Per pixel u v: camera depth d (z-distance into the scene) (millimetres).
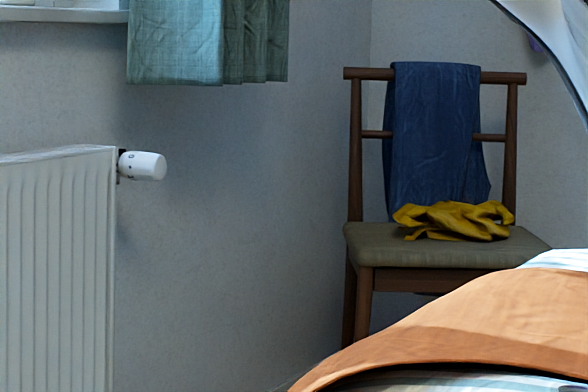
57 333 1960
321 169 3081
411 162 2881
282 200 2893
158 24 2114
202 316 2591
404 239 2602
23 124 1997
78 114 2132
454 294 1299
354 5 3184
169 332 2473
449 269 2546
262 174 2788
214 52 2092
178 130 2440
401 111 2873
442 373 965
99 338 2076
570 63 445
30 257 1883
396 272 2540
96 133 2186
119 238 2281
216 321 2648
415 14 3243
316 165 3051
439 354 1003
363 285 2529
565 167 3116
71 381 2015
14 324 1864
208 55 2098
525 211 3171
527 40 3125
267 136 2795
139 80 2106
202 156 2535
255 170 2755
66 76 2092
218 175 2603
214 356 2653
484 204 2724
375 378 991
